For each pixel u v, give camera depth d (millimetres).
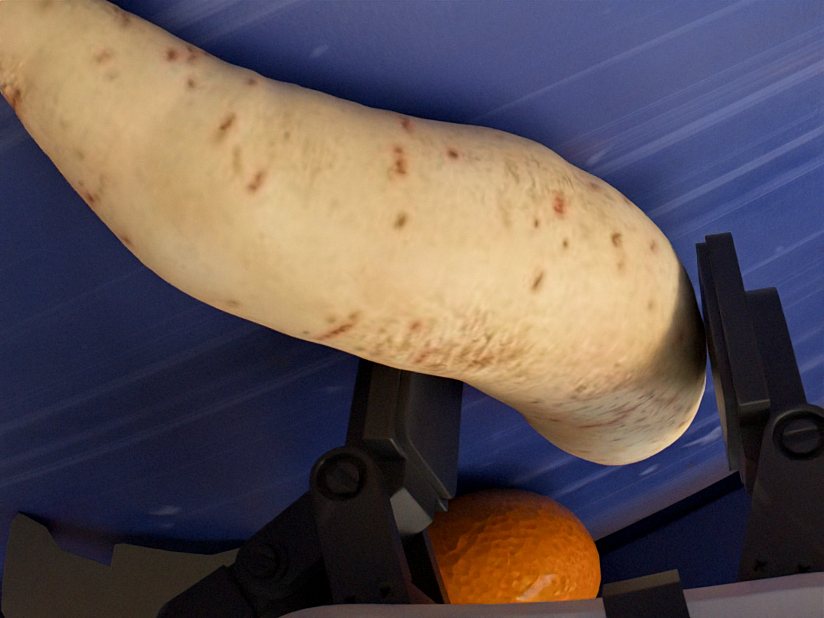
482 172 118
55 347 126
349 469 112
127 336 133
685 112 166
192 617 92
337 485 109
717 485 261
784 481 106
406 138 115
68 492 143
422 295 107
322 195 102
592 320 120
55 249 118
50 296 121
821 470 107
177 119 95
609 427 134
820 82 179
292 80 126
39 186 112
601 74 153
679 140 169
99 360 132
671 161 171
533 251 116
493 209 115
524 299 114
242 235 95
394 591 93
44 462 136
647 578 92
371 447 116
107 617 128
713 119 170
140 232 92
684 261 188
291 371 155
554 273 117
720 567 229
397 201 107
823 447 112
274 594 97
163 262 94
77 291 124
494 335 113
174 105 96
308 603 103
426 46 134
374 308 104
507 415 190
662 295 132
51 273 120
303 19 123
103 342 131
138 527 157
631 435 140
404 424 118
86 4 93
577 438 137
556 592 169
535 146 133
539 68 146
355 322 104
